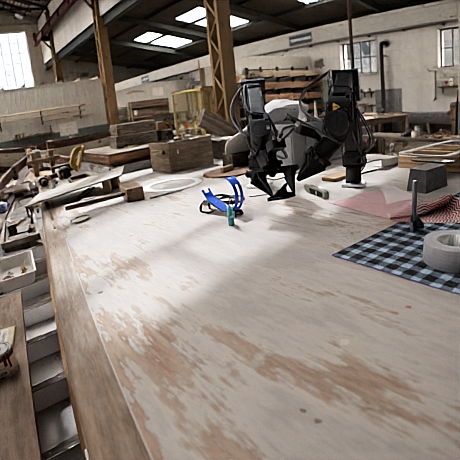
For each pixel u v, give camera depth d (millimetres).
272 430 442
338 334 603
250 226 1159
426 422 410
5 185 5465
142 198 1647
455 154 1491
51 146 9131
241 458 411
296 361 556
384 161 1754
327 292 734
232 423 463
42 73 18879
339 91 1109
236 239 1065
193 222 1256
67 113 12211
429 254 773
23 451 810
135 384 561
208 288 812
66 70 19584
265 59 12115
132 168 2487
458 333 556
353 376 506
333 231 1047
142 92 17922
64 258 1131
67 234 1349
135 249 1092
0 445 827
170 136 2839
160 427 474
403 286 718
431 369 492
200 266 923
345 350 562
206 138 2313
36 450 812
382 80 10994
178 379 558
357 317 640
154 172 2310
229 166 2016
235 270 878
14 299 1603
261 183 1163
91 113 12561
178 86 18970
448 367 489
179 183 1896
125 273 947
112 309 789
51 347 1614
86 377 596
